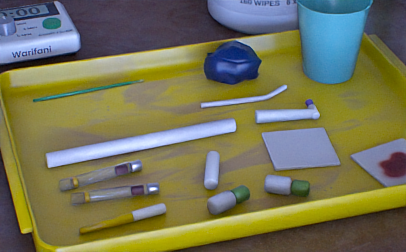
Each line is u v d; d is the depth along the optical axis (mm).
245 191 732
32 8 955
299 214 711
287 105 851
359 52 926
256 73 878
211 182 746
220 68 866
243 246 703
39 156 787
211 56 870
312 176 766
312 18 846
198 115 838
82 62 878
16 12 948
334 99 859
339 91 870
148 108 847
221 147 798
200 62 909
